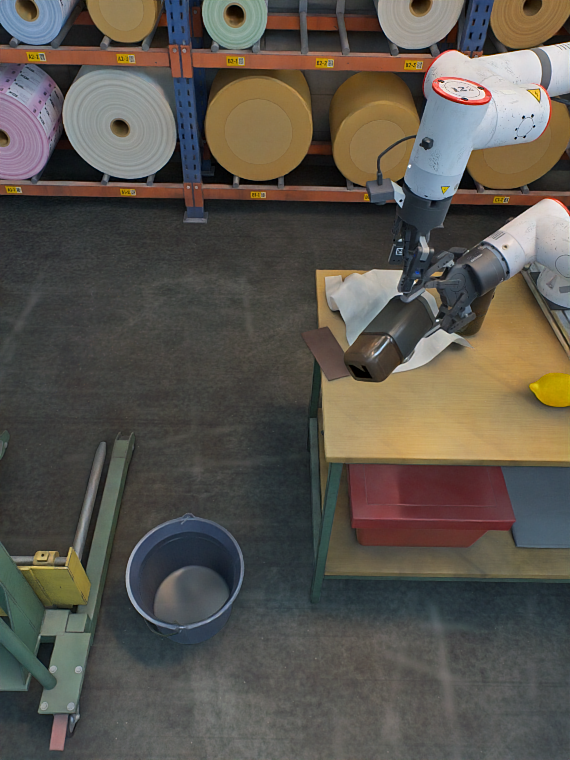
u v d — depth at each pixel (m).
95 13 2.498
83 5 2.855
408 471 1.605
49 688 1.509
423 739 1.591
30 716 1.611
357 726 1.609
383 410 1.316
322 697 1.654
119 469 2.014
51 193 3.041
